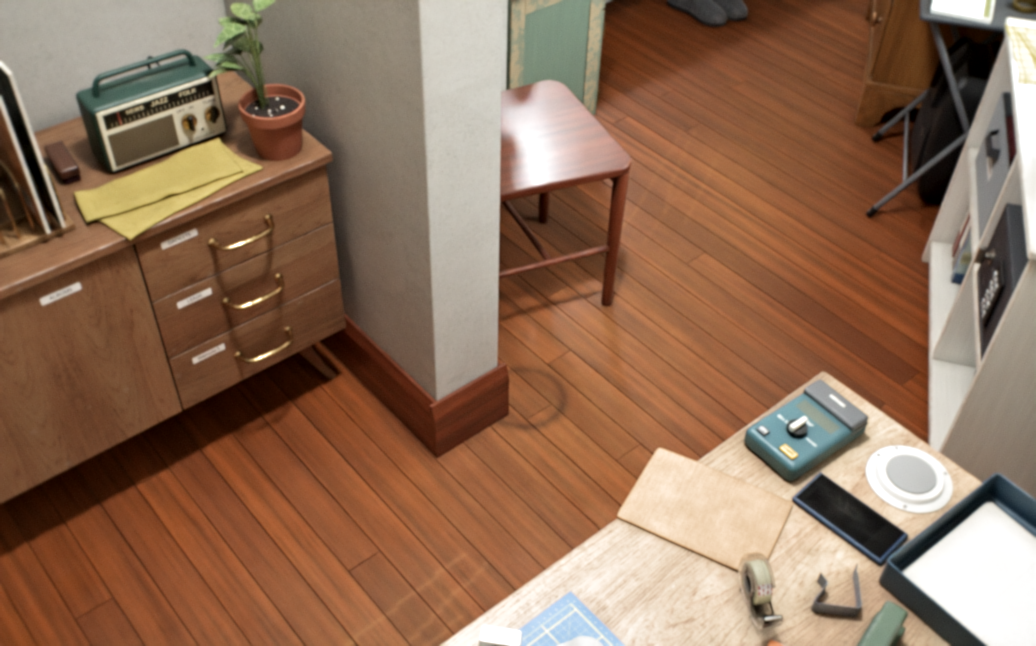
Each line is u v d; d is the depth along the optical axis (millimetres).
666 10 4146
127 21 2215
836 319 2899
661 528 1463
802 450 1530
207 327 2232
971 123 3042
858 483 1536
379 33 1873
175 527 2345
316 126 2250
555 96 2796
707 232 3155
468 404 2466
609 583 1403
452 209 2073
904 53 3401
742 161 3424
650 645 1339
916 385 2729
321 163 2171
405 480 2458
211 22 2344
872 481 1536
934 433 2506
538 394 2665
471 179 2060
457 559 2308
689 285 2981
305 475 2459
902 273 3047
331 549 2316
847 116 3637
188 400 2315
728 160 3426
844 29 4080
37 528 2331
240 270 2204
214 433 2541
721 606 1383
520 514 2399
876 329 2875
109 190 2037
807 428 1548
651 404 2652
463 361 2390
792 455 1518
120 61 2254
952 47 3107
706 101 3678
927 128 3144
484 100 1960
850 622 1372
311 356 2589
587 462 2513
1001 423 2243
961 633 1325
